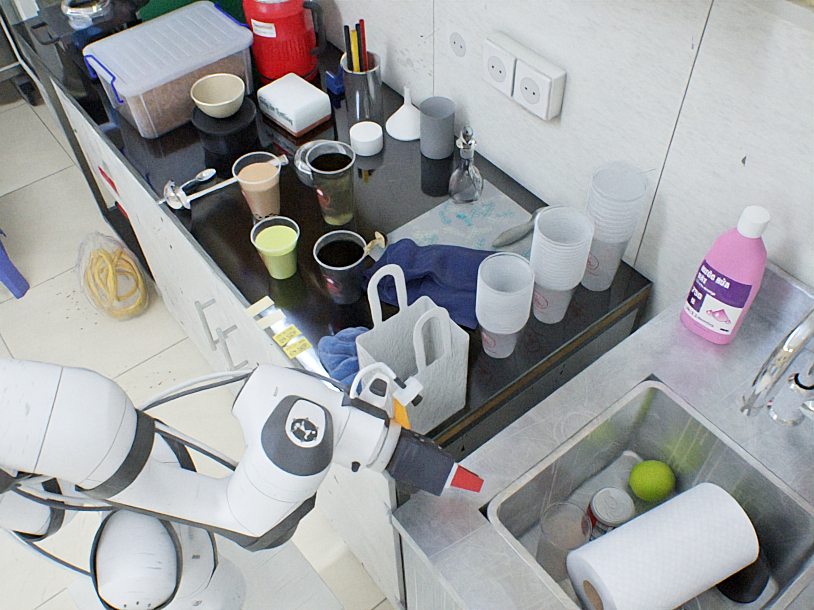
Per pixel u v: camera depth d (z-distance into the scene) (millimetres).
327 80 1856
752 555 1047
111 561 936
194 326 2101
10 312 2420
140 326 2372
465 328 1391
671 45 1149
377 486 1313
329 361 1323
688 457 1199
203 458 2073
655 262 1418
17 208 2730
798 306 1178
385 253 1507
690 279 1366
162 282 2175
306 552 1899
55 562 1112
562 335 1376
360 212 1593
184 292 1948
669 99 1202
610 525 1149
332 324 1404
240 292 1459
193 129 1785
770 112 1071
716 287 1142
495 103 1569
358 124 1719
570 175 1491
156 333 2352
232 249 1532
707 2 1064
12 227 2668
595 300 1426
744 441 1107
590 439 1149
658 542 1018
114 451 769
